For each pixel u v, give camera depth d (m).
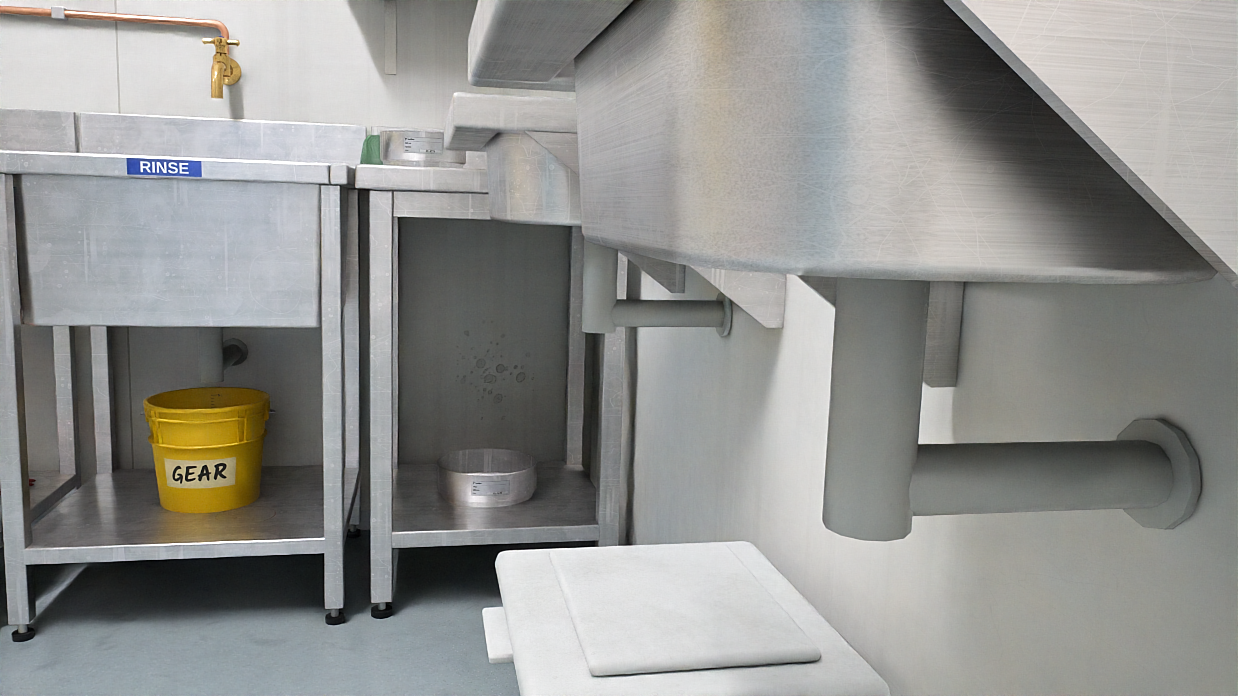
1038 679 0.612
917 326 0.450
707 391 1.328
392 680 1.488
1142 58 0.245
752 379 1.147
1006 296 0.647
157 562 1.934
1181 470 0.488
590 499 1.917
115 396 2.025
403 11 2.032
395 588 1.843
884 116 0.283
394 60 2.030
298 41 1.999
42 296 1.547
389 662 1.546
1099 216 0.300
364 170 1.564
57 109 1.928
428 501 1.871
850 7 0.278
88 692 1.423
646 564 0.946
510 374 2.187
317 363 2.098
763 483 1.108
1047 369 0.605
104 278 1.561
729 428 1.232
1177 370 0.500
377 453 1.663
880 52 0.279
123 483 1.923
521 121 0.958
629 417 1.830
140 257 1.566
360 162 1.910
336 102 2.031
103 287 1.563
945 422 0.722
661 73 0.334
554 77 0.587
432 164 1.635
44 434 2.008
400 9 2.030
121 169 1.492
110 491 1.869
